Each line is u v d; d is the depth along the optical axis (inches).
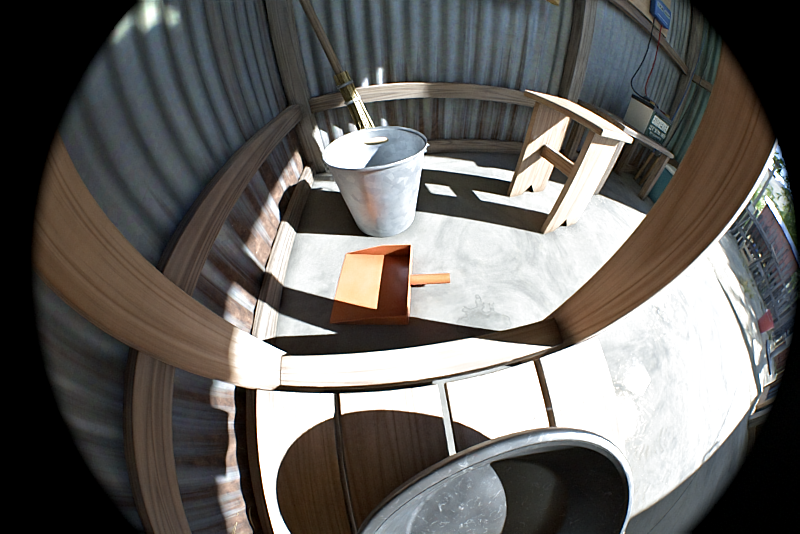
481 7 15.98
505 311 20.40
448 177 33.82
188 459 4.63
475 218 28.01
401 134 23.01
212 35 5.52
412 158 17.73
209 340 5.89
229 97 12.12
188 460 4.59
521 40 20.60
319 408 8.91
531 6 13.91
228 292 14.90
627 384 13.92
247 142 15.73
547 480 5.93
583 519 3.11
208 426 8.01
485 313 20.39
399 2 15.57
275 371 10.20
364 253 24.67
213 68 7.90
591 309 8.87
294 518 4.75
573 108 15.47
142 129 3.94
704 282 19.15
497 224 27.36
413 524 5.23
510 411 8.65
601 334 17.85
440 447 7.88
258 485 8.24
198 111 8.71
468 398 9.25
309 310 20.87
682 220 3.33
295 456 7.19
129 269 2.51
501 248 25.01
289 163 27.45
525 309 20.39
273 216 23.98
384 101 30.39
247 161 14.80
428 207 29.37
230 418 10.48
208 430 7.76
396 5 15.90
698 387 9.04
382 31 19.80
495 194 31.20
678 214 3.47
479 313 20.42
